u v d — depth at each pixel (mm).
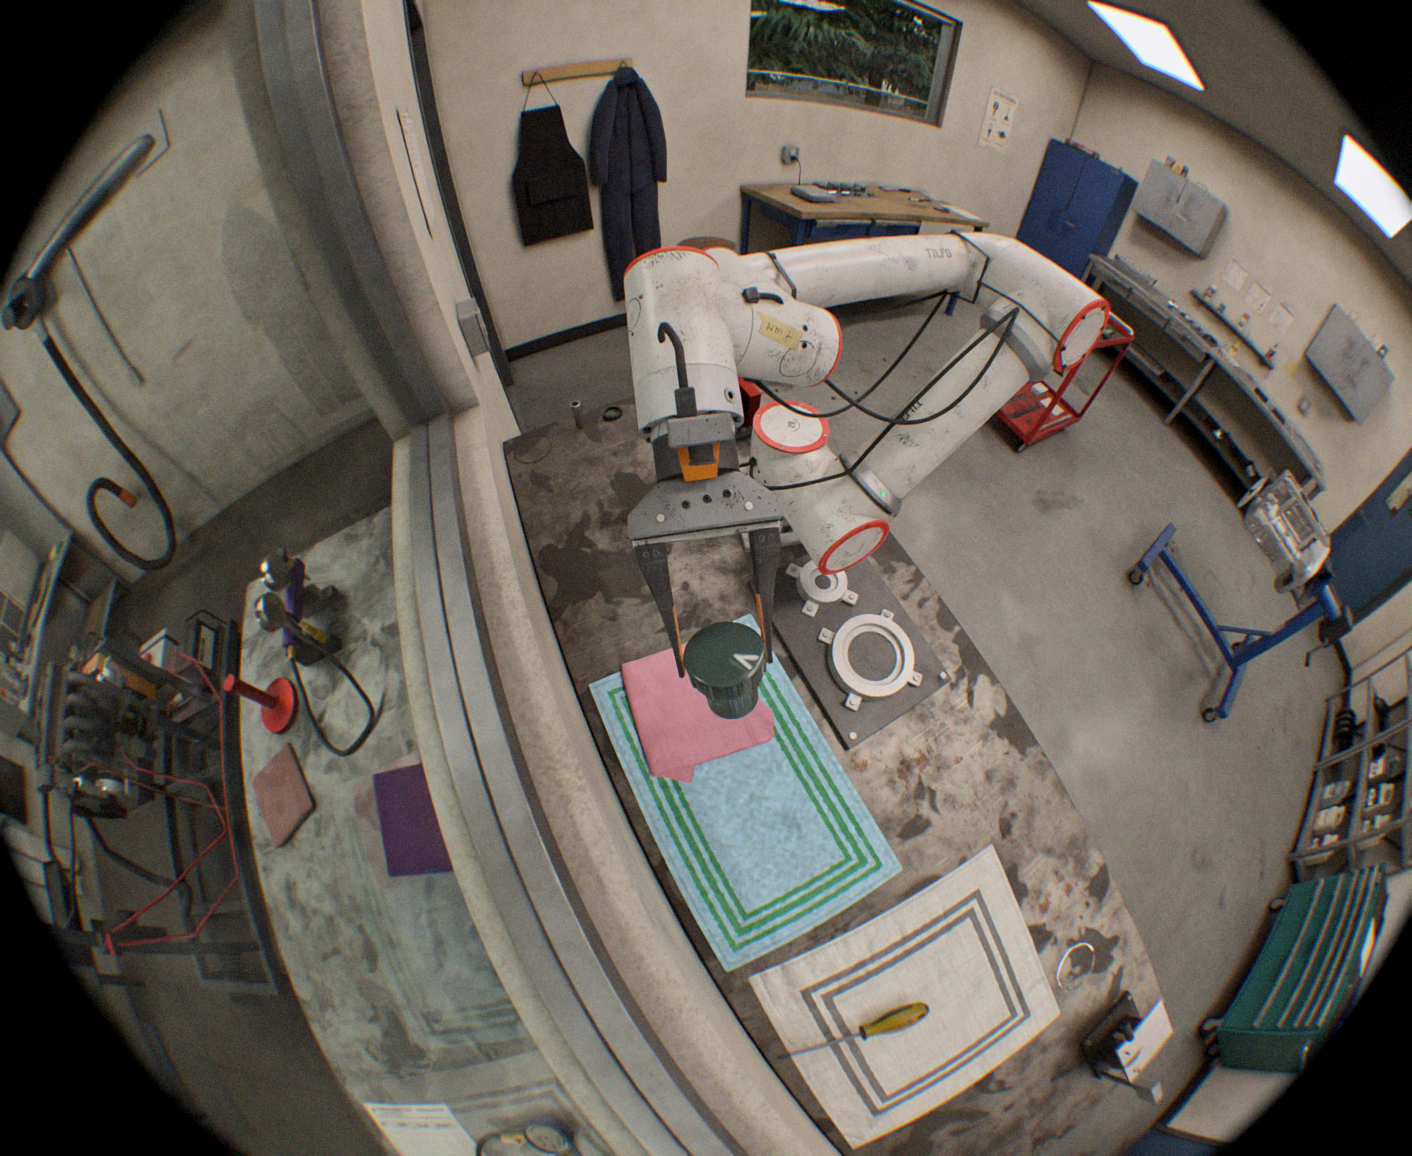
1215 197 1448
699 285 288
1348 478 1214
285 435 1959
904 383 2563
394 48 317
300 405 1904
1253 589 1849
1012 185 2859
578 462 902
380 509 1935
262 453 1915
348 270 422
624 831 504
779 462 633
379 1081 237
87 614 1073
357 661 647
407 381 621
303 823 475
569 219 1988
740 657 310
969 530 1971
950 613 744
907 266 431
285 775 504
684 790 581
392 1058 278
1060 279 373
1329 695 1300
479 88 1171
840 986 430
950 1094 296
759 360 341
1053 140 2373
